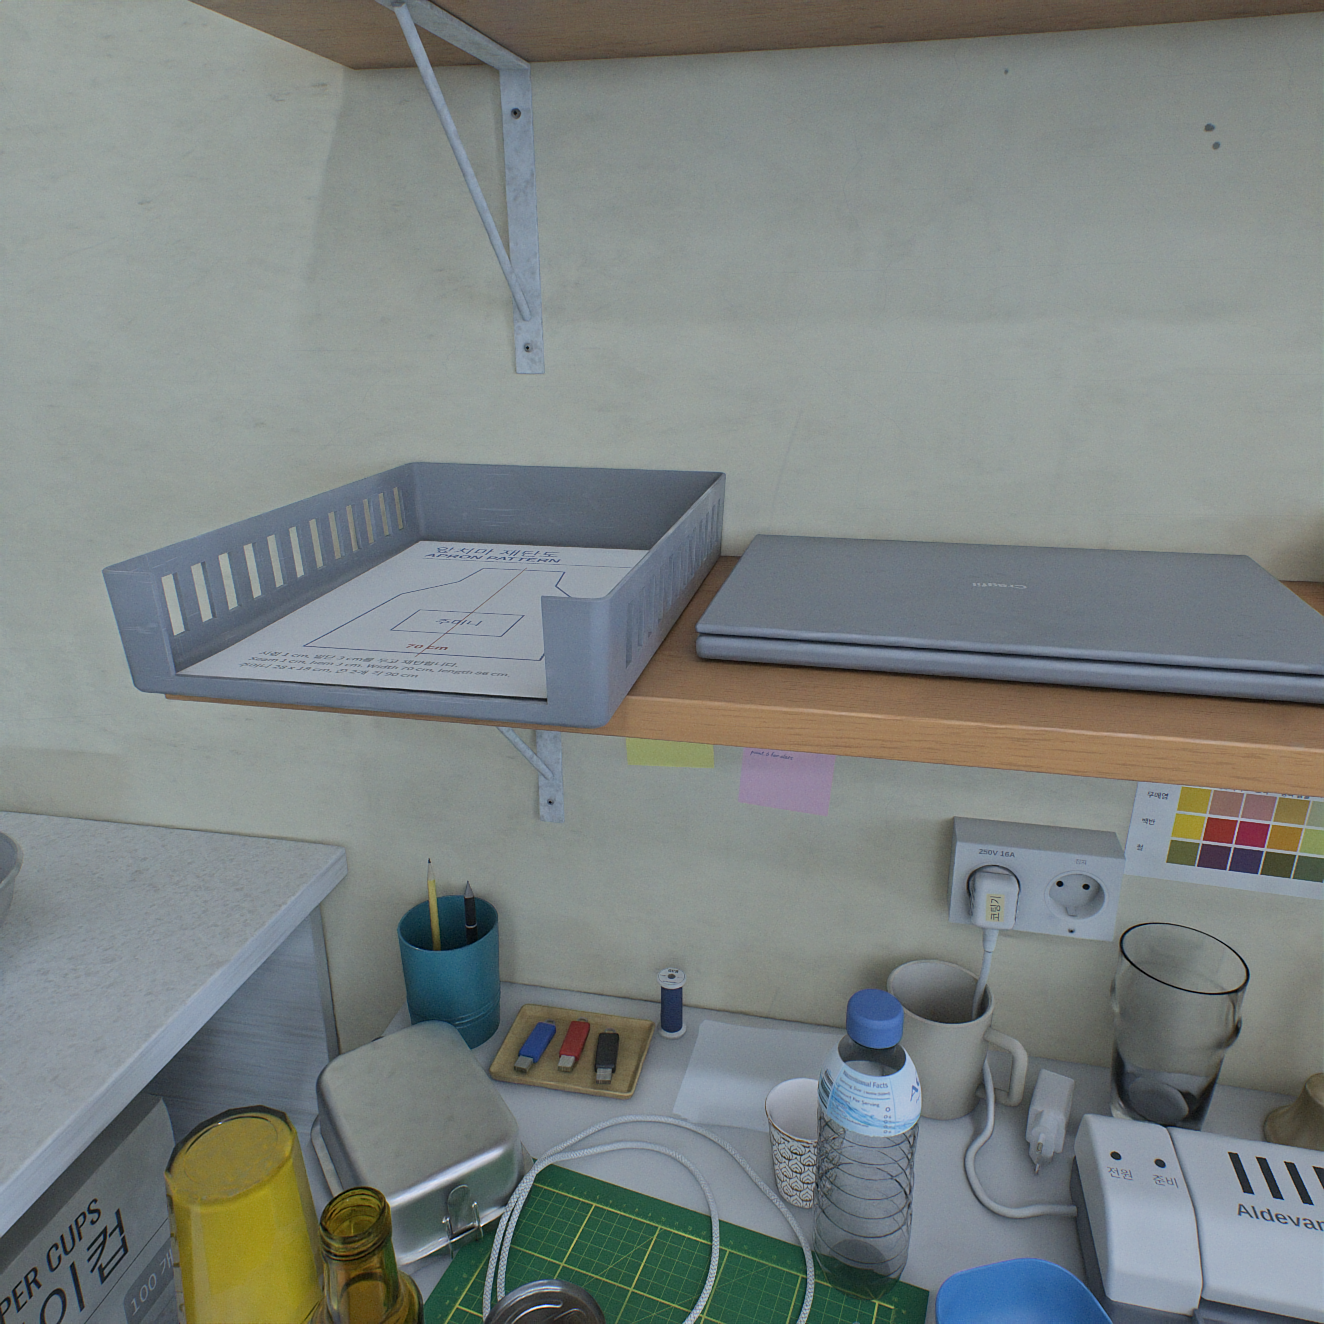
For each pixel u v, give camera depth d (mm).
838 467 750
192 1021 754
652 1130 799
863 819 841
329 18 593
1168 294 670
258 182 771
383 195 755
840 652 538
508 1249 691
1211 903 802
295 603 653
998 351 702
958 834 795
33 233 823
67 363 855
